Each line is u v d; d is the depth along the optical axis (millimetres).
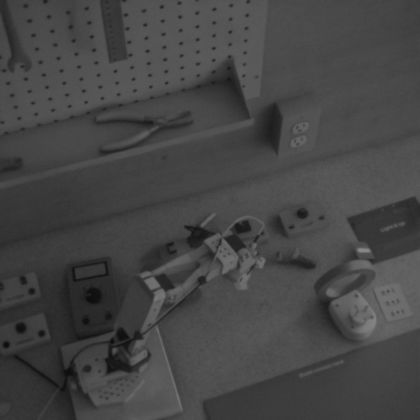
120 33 993
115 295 1339
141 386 1263
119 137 1138
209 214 1468
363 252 1405
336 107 1412
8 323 1341
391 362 1302
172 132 1144
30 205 1358
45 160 1114
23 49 958
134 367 1201
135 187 1416
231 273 1220
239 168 1475
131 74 1125
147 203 1473
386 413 1253
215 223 1457
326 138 1487
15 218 1376
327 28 1226
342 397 1268
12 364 1300
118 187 1399
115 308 1325
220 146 1396
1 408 1251
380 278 1394
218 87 1194
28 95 1093
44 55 1041
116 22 976
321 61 1289
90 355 1293
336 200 1488
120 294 1373
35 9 973
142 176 1395
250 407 1257
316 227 1439
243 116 1162
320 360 1306
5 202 1328
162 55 1114
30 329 1317
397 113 1495
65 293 1374
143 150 1119
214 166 1443
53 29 1048
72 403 1248
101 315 1318
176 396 1254
